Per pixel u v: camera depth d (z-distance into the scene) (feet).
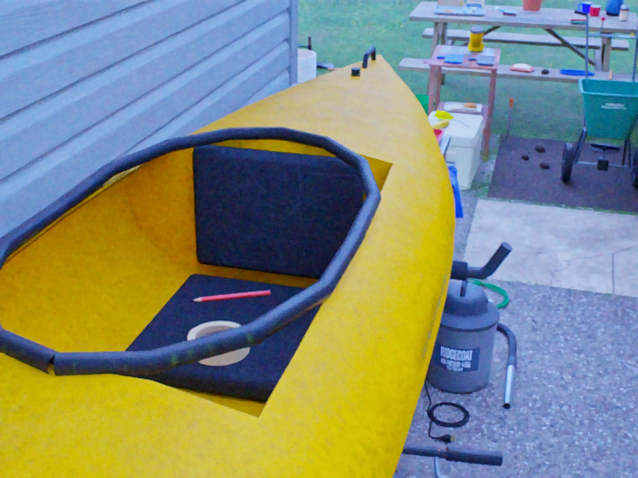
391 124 6.375
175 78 7.428
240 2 8.783
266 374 4.813
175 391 3.127
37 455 2.797
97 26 6.036
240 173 5.665
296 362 3.412
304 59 24.127
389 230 4.672
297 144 5.669
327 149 5.464
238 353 4.914
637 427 11.432
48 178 5.584
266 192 5.668
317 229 5.673
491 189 19.109
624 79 22.060
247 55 9.046
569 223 17.470
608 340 13.408
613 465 10.732
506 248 6.327
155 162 5.982
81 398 3.059
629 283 15.139
